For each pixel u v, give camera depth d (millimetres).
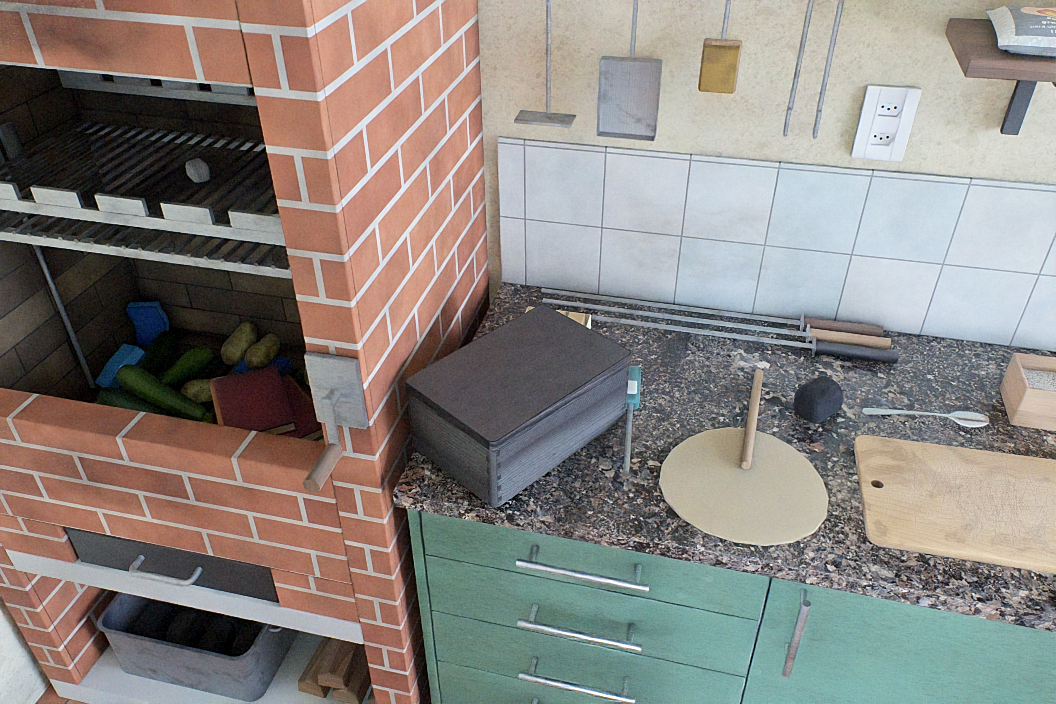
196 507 1444
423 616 1502
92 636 1971
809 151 1445
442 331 1495
